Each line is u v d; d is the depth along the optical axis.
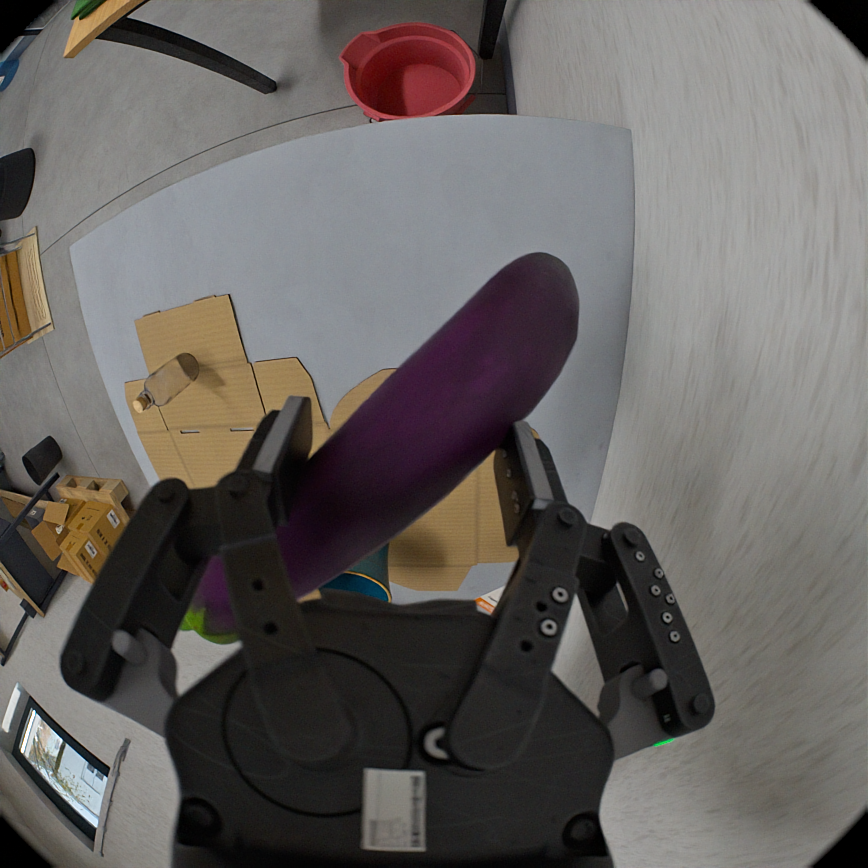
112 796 0.563
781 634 0.115
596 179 0.266
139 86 0.603
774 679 0.108
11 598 1.334
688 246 0.208
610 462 0.417
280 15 0.544
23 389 1.371
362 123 0.815
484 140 0.258
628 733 0.052
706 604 0.199
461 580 0.564
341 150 0.267
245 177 0.277
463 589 0.583
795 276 0.110
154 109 0.688
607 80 0.232
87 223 0.904
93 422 1.460
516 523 0.103
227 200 0.289
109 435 1.498
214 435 0.443
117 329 0.365
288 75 0.702
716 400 0.204
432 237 0.312
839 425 0.094
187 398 0.414
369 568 0.419
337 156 0.270
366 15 0.581
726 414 0.193
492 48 0.595
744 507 0.172
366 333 0.366
